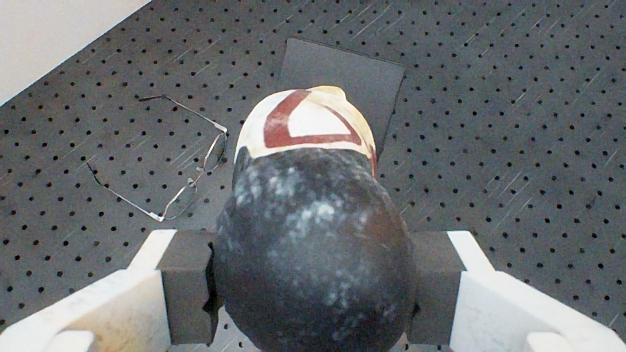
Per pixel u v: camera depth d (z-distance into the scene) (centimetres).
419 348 47.3
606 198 53.2
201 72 59.1
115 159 54.7
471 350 8.2
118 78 58.7
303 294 6.6
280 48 60.4
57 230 51.5
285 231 6.9
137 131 56.0
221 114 56.9
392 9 62.8
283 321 6.9
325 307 6.6
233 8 62.7
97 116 56.7
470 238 9.1
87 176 53.9
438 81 58.7
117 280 7.7
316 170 7.6
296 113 10.6
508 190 53.5
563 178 54.0
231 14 62.4
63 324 6.5
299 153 8.6
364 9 62.8
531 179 54.0
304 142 9.5
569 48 60.7
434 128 56.3
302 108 10.9
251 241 7.1
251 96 57.8
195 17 62.2
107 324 7.2
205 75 58.9
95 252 50.7
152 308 8.0
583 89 58.4
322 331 6.8
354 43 60.8
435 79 58.8
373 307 6.7
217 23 61.8
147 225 51.8
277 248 6.8
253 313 7.2
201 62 59.6
